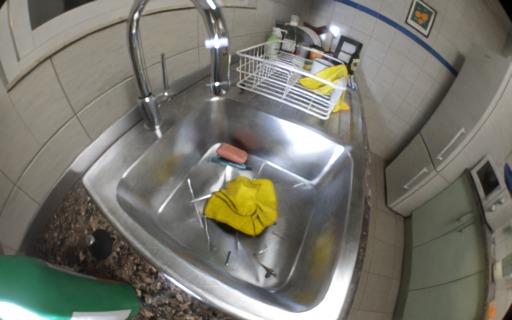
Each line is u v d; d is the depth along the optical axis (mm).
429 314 304
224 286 179
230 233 387
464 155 509
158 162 341
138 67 224
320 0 920
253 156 544
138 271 169
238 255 355
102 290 88
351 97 581
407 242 1023
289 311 164
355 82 743
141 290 153
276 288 311
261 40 771
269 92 499
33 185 121
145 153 297
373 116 1484
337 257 217
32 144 109
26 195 102
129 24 150
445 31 401
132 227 205
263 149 508
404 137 1399
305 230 410
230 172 497
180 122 363
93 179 237
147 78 330
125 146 298
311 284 232
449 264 408
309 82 531
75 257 142
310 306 173
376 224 1180
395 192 1208
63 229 160
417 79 928
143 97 275
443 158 676
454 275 313
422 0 361
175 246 261
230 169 504
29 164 108
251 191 427
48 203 154
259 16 612
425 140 943
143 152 295
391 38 841
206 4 110
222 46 145
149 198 347
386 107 1329
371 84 1271
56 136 162
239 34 573
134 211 274
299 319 154
